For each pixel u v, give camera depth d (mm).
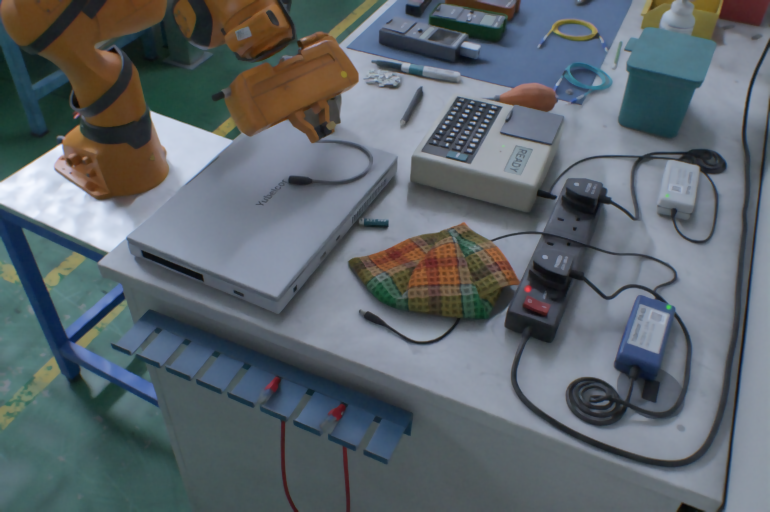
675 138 1209
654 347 831
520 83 1328
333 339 867
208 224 964
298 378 883
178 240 939
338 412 840
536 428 782
